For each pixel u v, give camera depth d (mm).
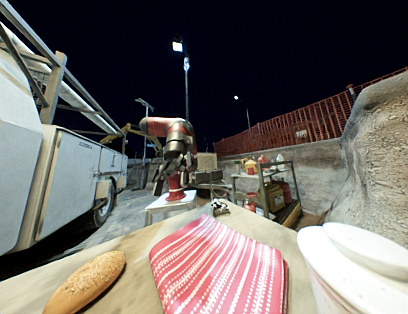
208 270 149
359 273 75
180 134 329
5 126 523
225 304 112
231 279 135
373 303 62
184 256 174
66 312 113
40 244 1251
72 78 978
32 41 683
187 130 374
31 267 942
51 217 745
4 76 574
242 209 353
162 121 360
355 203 602
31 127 638
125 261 183
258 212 1202
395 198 352
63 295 119
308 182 1843
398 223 343
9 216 550
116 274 150
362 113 482
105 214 1678
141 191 3852
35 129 659
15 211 573
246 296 117
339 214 693
